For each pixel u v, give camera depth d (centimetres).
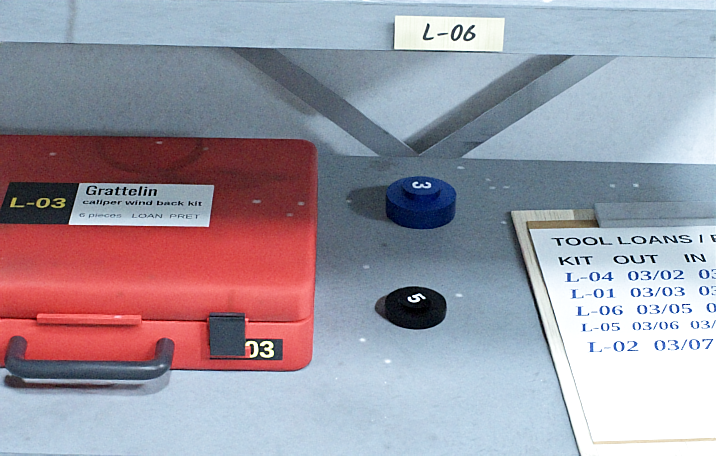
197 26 98.6
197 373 122.1
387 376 122.2
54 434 115.9
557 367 122.9
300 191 130.0
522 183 146.0
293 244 123.5
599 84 149.0
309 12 98.1
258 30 98.7
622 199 144.0
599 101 149.8
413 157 149.5
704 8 97.8
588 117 150.6
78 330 120.2
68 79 149.4
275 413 118.3
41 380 121.0
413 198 139.5
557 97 149.7
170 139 136.5
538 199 143.8
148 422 117.2
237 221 126.1
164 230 124.8
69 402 118.9
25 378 118.1
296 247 123.2
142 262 121.1
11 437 115.6
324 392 120.5
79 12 98.3
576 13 97.9
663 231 138.7
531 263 134.5
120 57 148.3
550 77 146.0
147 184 130.4
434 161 148.9
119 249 122.5
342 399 119.8
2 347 120.9
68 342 120.7
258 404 119.2
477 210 142.0
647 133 151.3
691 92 149.3
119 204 127.8
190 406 118.8
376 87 149.4
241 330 119.4
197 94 150.0
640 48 99.0
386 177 146.4
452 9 97.9
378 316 128.6
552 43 98.9
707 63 147.9
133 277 119.5
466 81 149.0
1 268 120.1
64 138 136.3
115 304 119.2
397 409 119.0
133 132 151.9
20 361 117.8
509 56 147.8
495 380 122.1
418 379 122.0
